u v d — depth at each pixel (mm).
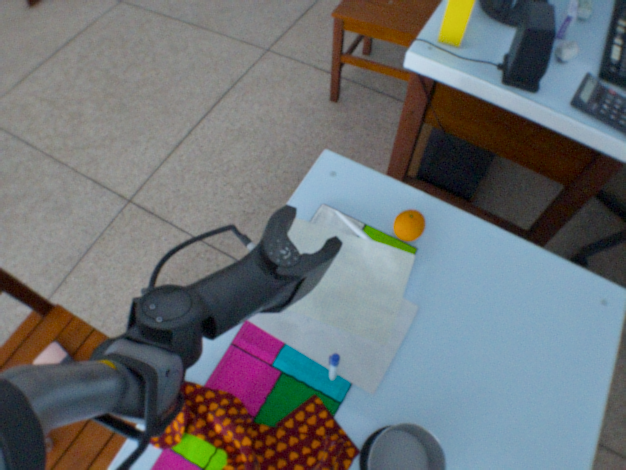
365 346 600
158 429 331
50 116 1808
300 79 1926
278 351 594
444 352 605
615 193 1674
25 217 1557
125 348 352
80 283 1436
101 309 1395
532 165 1103
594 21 1008
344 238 679
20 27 2123
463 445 545
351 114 1828
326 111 1833
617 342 613
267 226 521
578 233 1577
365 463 501
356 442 546
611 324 627
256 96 1869
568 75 899
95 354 345
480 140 1130
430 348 608
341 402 564
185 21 2133
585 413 564
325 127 1789
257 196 1620
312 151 1727
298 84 1909
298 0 2232
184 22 2129
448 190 1418
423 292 649
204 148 1725
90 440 802
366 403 571
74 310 1389
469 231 701
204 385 569
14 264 1462
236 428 518
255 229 1553
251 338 602
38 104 1844
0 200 1592
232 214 1581
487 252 683
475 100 1036
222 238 1533
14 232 1525
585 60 929
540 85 878
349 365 587
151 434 322
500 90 866
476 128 1105
